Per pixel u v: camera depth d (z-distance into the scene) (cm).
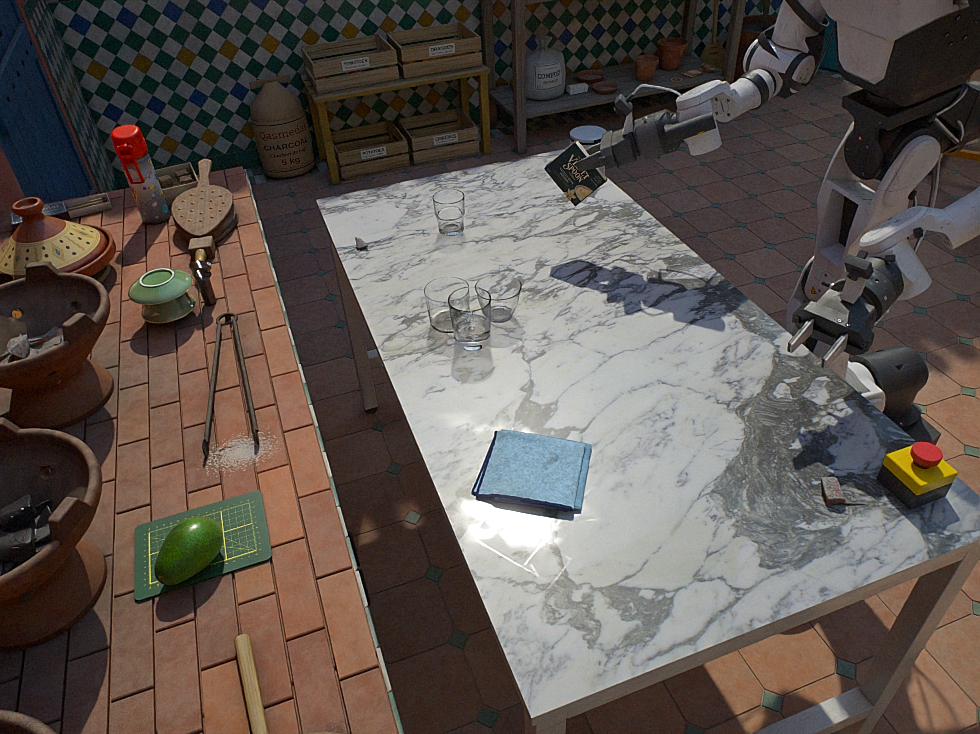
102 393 127.4
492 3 386.8
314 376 256.0
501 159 386.0
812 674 165.9
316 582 98.3
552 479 114.3
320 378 255.0
